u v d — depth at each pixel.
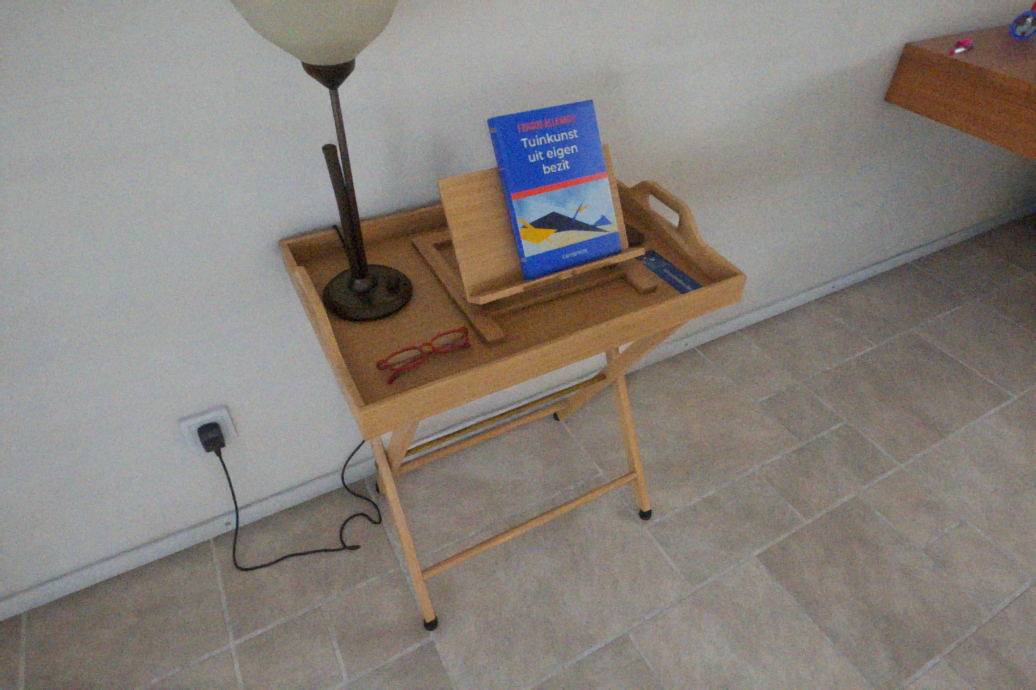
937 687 1.160
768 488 1.487
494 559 1.324
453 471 1.492
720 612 1.254
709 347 1.865
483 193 0.921
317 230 1.065
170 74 0.834
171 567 1.285
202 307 1.042
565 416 1.571
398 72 0.980
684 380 1.755
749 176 1.551
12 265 0.870
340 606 1.237
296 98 0.928
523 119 0.911
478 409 1.549
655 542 1.369
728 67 1.312
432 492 1.446
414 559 1.167
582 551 1.345
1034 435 1.644
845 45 1.451
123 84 0.815
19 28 0.735
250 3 0.641
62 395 1.011
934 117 1.546
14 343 0.930
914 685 1.162
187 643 1.173
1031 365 1.854
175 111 0.861
